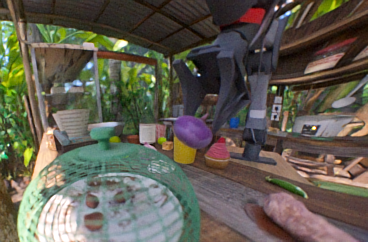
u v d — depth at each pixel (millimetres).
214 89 222
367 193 682
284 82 926
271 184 228
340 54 716
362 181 1293
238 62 134
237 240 136
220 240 142
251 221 157
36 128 1645
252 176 268
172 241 132
